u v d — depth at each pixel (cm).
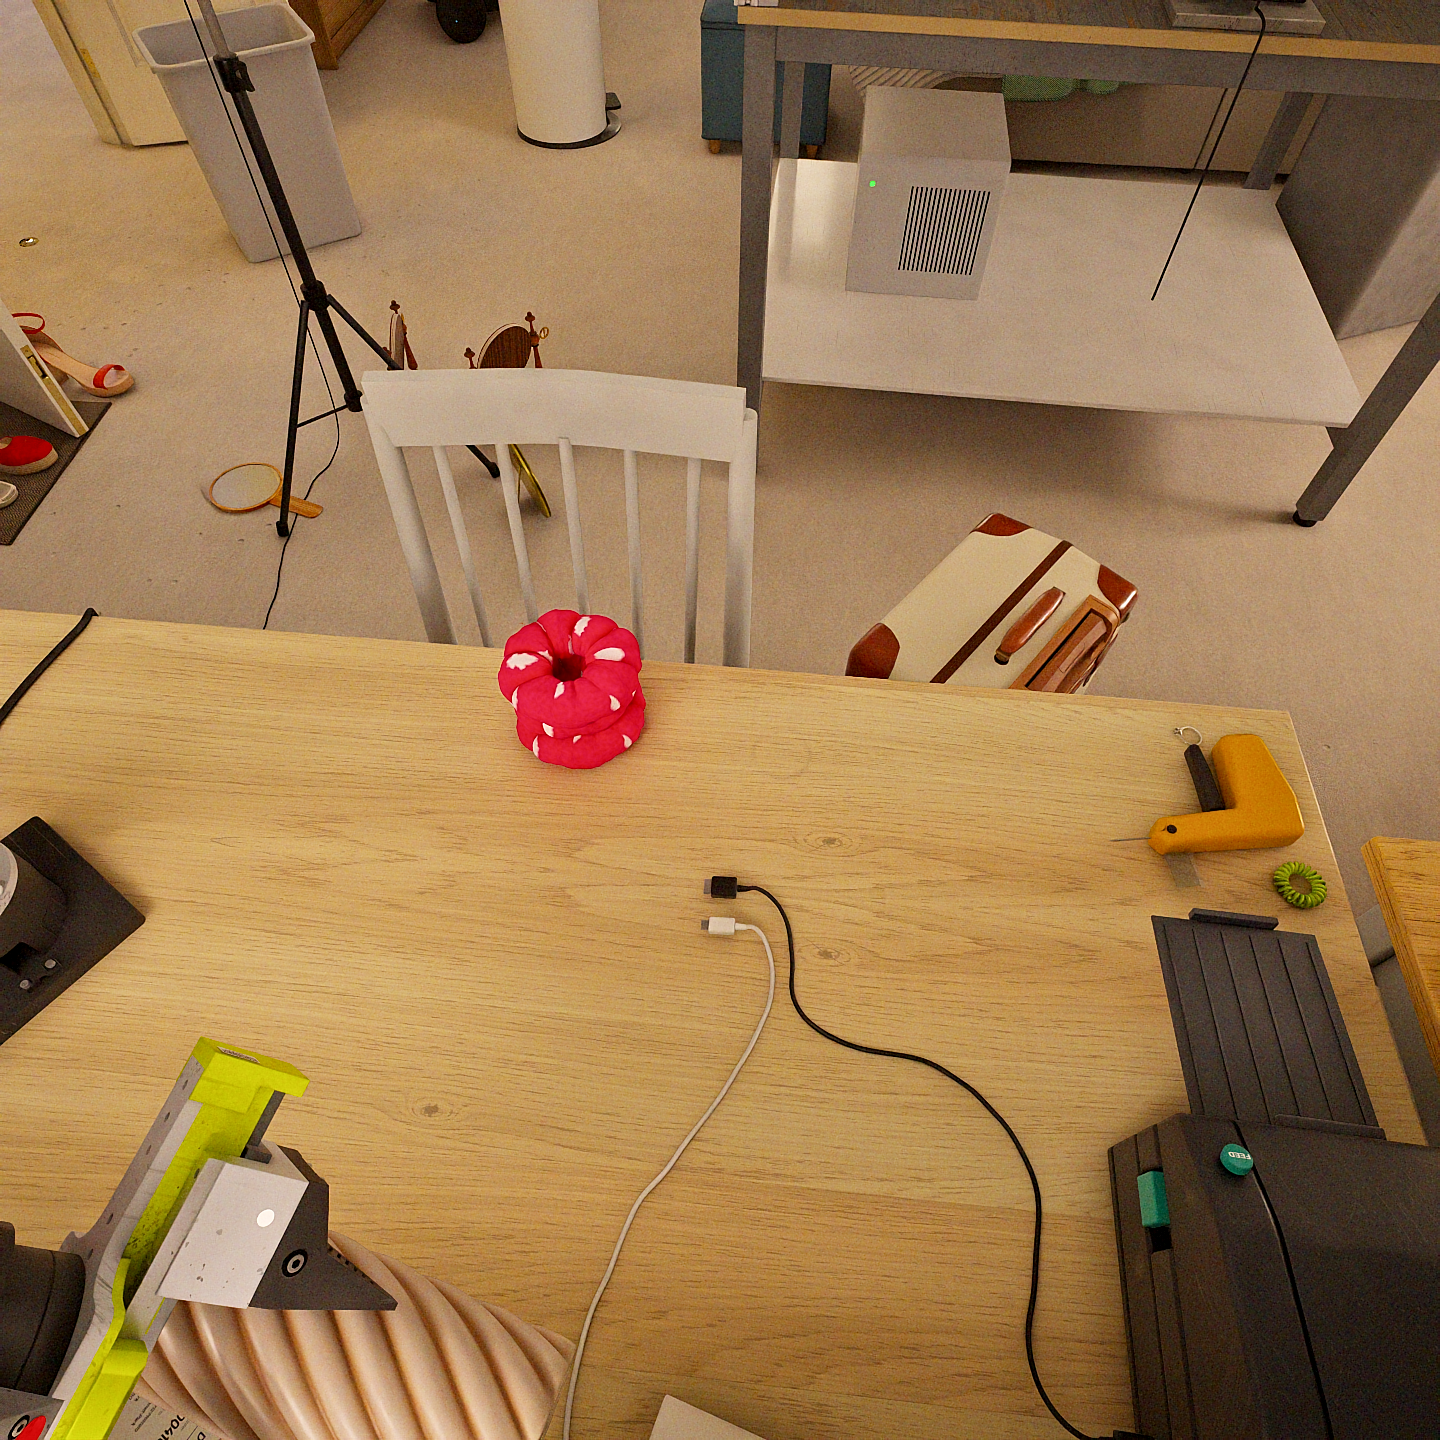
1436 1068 66.7
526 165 297.4
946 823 76.8
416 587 107.5
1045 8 137.8
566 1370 33.0
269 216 254.9
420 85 331.3
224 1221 27.7
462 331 244.0
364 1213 59.9
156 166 294.7
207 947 70.1
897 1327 56.6
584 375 89.1
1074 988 68.9
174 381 230.5
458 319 247.2
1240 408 190.2
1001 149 190.6
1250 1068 59.6
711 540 200.0
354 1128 62.9
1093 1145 62.7
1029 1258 58.8
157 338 240.9
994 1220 60.0
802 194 240.1
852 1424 53.9
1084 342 203.2
